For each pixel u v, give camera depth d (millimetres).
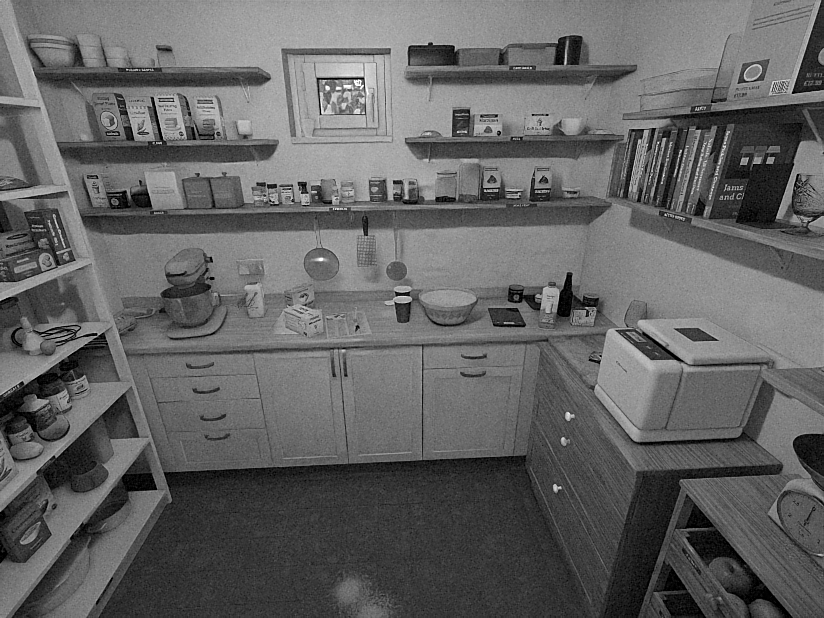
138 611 1640
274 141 1893
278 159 2007
